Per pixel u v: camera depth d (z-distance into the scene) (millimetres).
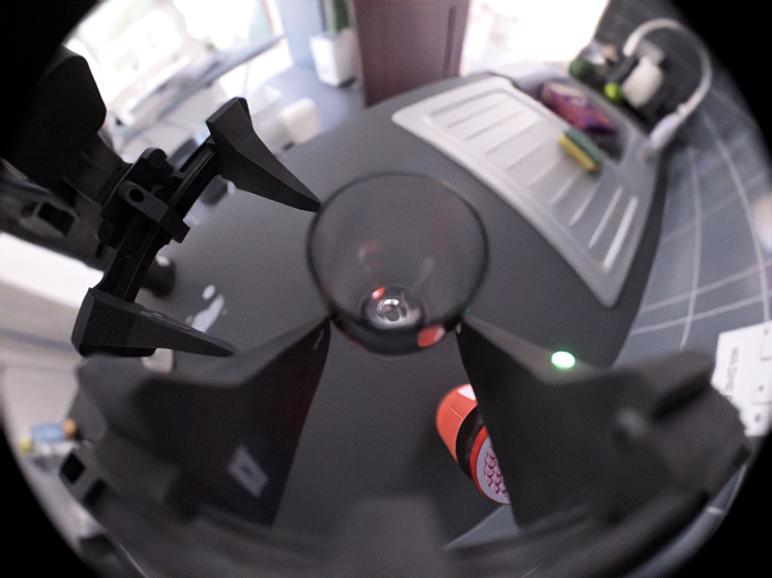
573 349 238
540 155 339
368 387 240
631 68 407
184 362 252
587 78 461
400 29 870
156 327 71
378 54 978
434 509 193
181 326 88
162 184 90
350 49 1604
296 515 193
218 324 267
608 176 328
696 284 142
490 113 378
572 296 258
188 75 577
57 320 566
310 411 234
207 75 640
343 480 208
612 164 332
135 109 1077
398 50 1006
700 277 138
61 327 631
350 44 1552
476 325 78
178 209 97
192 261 299
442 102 380
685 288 161
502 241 284
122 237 69
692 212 196
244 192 331
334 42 1452
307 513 194
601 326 243
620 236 282
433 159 330
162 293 281
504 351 58
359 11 672
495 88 406
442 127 361
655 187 322
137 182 71
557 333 245
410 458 215
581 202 307
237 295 278
